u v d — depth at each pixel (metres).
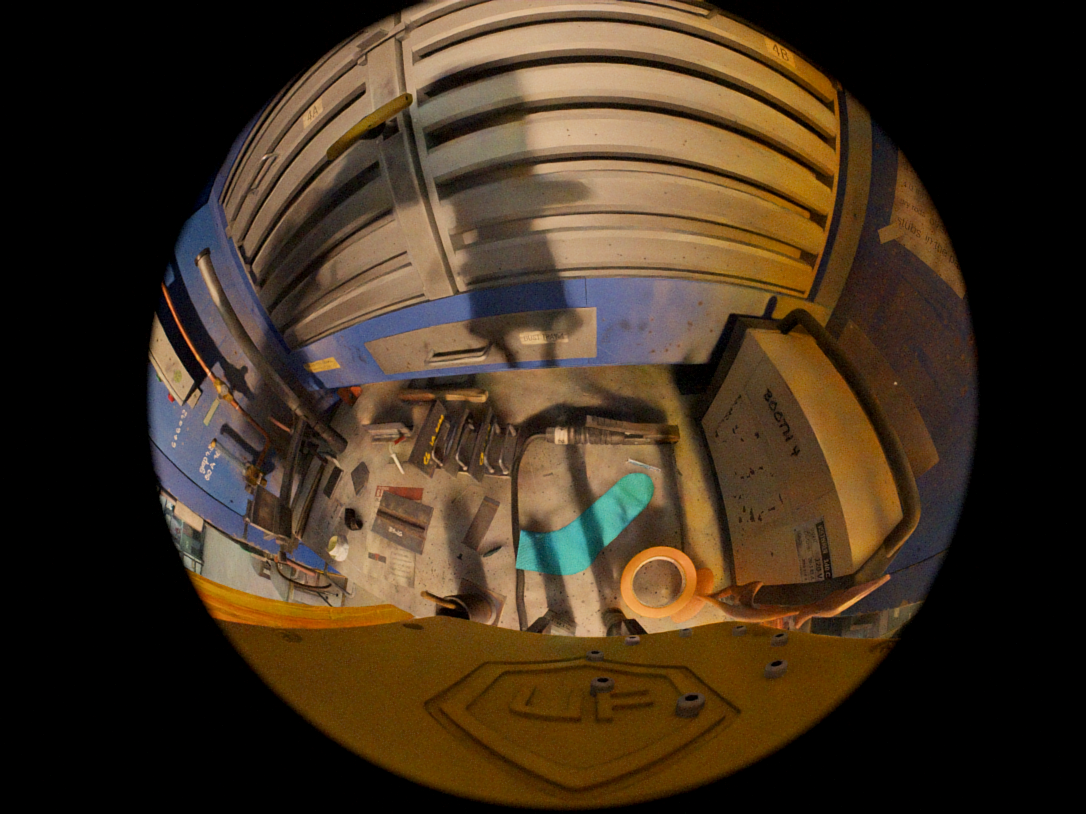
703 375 0.498
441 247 0.240
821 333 0.158
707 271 0.265
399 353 0.356
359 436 0.503
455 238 0.246
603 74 0.076
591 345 0.342
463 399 0.505
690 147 0.133
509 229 0.262
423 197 0.179
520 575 0.284
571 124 0.131
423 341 0.337
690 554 0.283
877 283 0.101
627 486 0.377
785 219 0.161
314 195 0.121
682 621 0.205
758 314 0.272
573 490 0.386
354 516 0.346
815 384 0.173
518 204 0.207
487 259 0.260
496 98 0.100
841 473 0.104
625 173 0.175
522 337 0.333
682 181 0.170
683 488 0.361
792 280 0.226
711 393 0.361
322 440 0.384
